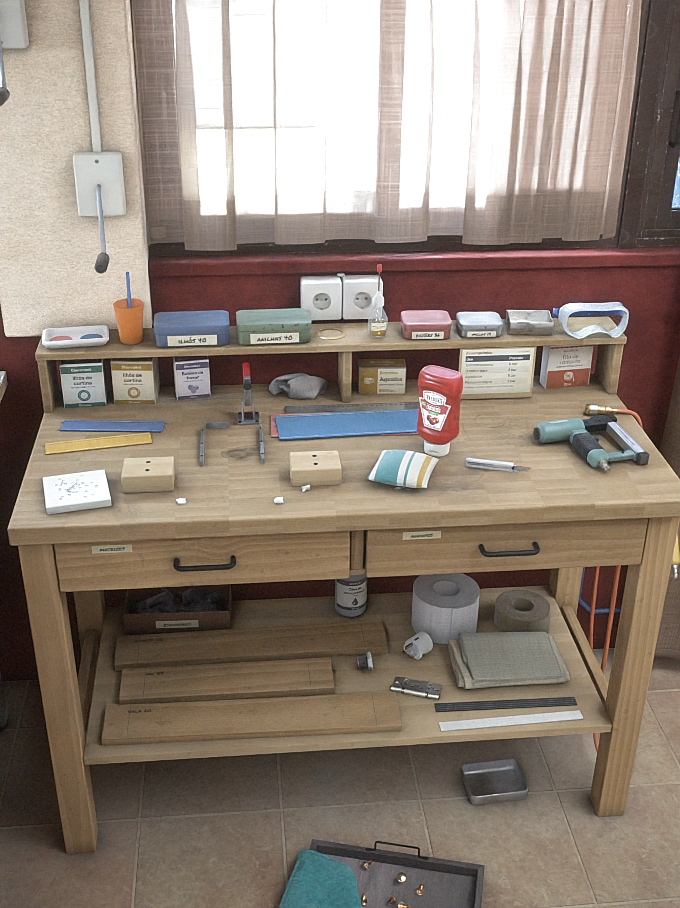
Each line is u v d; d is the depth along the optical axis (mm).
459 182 2201
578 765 2491
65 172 2095
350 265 2282
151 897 2158
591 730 2235
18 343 2303
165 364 2359
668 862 2249
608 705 2255
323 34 2011
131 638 2436
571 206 2213
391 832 2312
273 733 2185
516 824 2335
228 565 1908
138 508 1889
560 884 2197
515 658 2363
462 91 2115
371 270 2292
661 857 2260
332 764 2485
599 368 2374
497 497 1937
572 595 2619
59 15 1962
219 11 1970
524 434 2153
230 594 2518
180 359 2244
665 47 2182
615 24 2052
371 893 2158
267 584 2661
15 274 2181
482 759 2504
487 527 1961
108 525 1844
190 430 2150
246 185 2159
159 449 2079
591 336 2250
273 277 2290
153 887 2179
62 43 1985
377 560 1971
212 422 2156
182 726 2190
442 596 2452
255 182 2158
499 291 2356
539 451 2091
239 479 1982
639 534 2002
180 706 2242
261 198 2174
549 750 2532
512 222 2214
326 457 1985
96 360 2210
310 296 2274
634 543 2010
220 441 2111
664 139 2271
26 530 1832
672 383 2507
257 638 2442
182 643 2423
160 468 1942
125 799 2384
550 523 1970
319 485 1963
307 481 1956
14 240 2148
